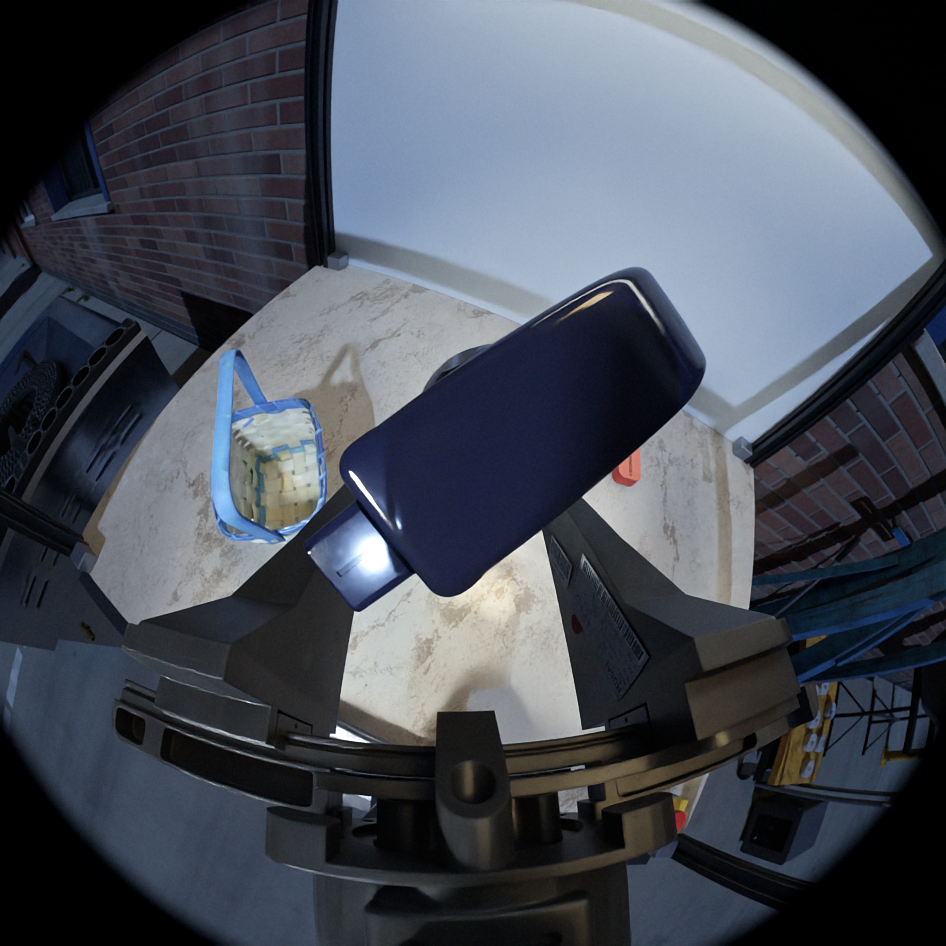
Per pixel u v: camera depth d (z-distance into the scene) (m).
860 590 0.592
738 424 0.679
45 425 0.348
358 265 0.761
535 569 0.518
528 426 0.055
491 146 0.427
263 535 0.342
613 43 0.197
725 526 0.616
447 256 0.665
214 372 0.570
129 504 0.431
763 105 0.171
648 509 0.598
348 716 0.385
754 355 0.531
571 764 0.052
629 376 0.056
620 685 0.067
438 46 0.267
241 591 0.063
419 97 0.365
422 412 0.053
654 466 0.643
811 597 0.792
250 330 0.629
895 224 0.155
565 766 0.052
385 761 0.052
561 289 0.634
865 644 0.500
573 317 0.055
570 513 0.092
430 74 0.320
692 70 0.184
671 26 0.131
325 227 0.648
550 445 0.055
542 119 0.356
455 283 0.720
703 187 0.343
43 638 0.344
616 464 0.058
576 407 0.056
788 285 0.385
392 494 0.053
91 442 0.460
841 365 0.416
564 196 0.467
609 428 0.056
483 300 0.733
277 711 0.051
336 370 0.614
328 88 0.350
